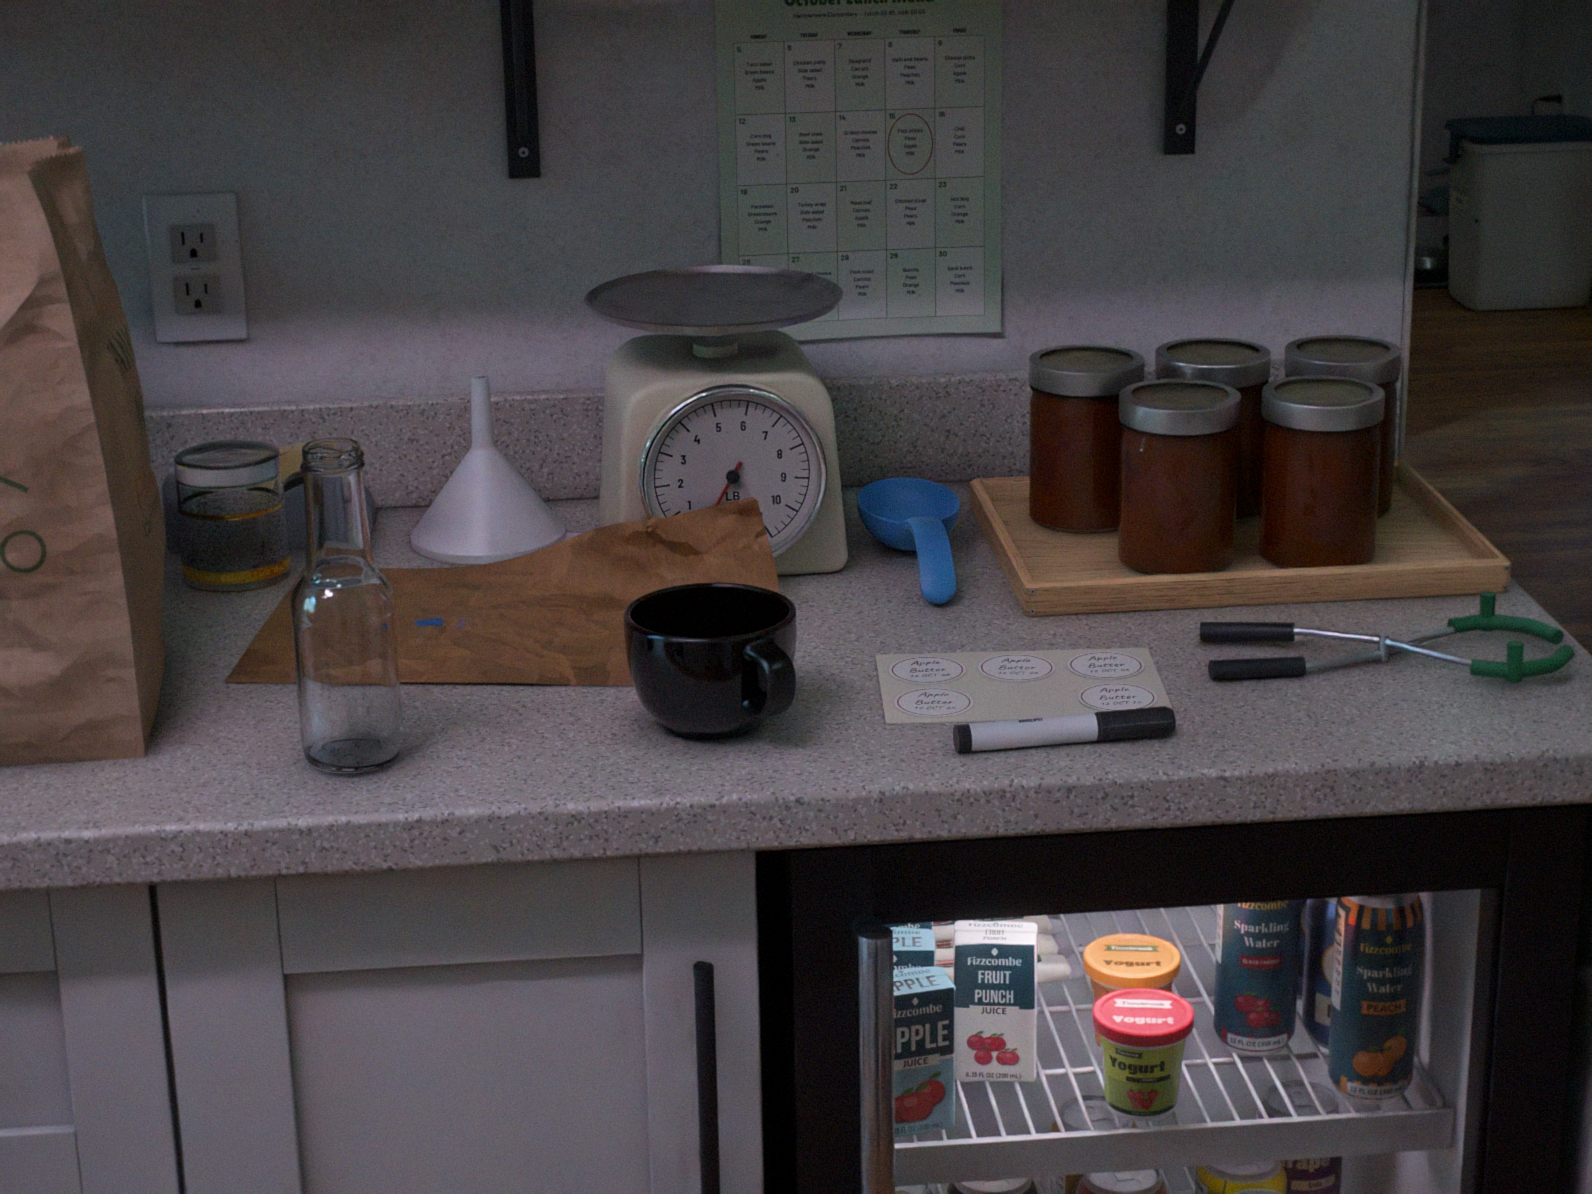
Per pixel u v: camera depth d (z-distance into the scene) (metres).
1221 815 1.720
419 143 2.158
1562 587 4.729
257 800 1.691
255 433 2.193
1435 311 6.506
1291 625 1.891
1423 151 7.226
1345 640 1.912
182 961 1.720
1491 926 1.823
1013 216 2.221
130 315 2.179
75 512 1.701
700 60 2.159
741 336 2.104
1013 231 2.225
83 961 1.714
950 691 1.832
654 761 1.736
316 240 2.174
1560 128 6.372
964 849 1.763
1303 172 2.233
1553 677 1.842
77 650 1.723
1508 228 6.421
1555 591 4.711
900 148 2.194
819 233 2.209
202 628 1.973
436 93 2.147
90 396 1.689
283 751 1.761
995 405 2.243
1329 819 1.783
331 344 2.201
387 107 2.147
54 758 1.747
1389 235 2.256
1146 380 2.249
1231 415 1.977
